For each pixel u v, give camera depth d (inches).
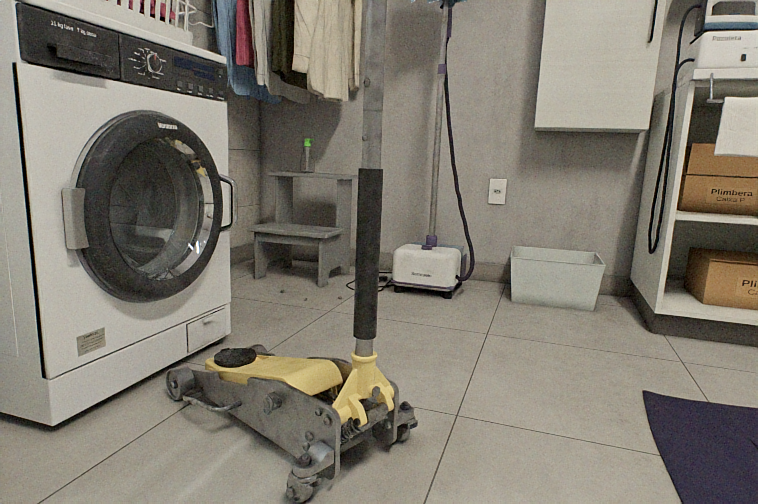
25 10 34.14
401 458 38.71
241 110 101.17
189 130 48.40
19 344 39.12
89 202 38.86
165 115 46.10
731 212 69.32
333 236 90.75
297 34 77.99
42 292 37.48
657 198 73.95
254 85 93.81
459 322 72.05
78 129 39.00
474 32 91.12
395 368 55.30
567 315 77.60
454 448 40.36
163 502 32.80
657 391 52.29
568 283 80.48
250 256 108.68
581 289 80.15
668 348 65.05
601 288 91.15
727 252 76.55
